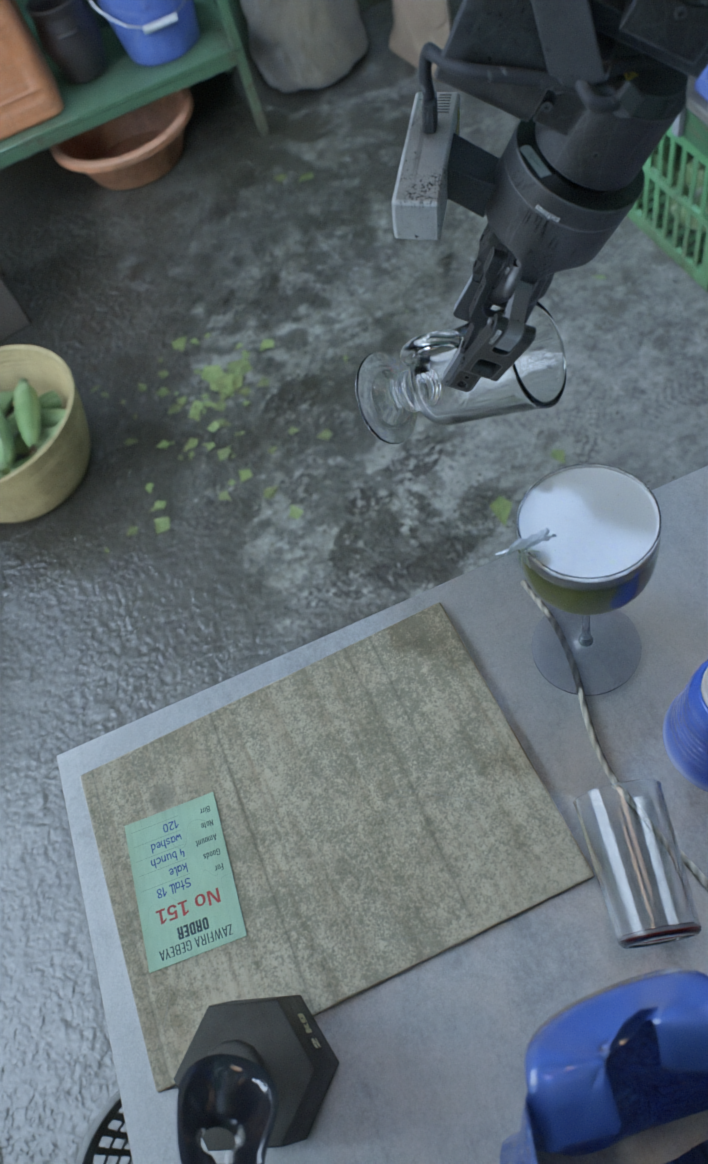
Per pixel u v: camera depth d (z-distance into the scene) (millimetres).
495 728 628
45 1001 1398
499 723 629
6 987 1423
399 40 2480
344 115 2462
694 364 1762
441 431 1814
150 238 2364
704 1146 487
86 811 670
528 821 590
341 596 1663
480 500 1706
